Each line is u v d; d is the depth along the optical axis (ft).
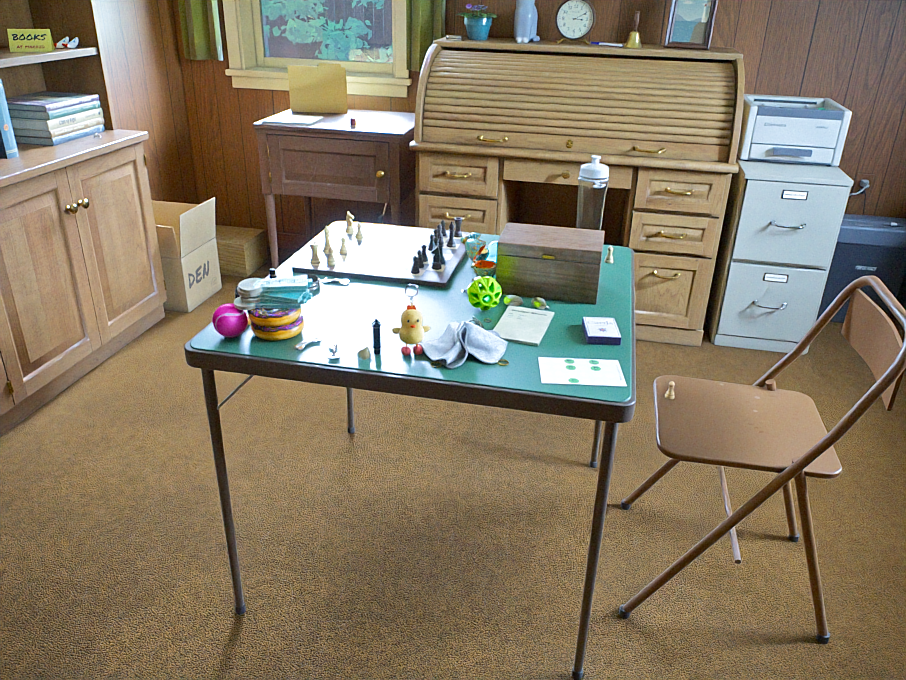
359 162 10.258
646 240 9.622
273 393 8.732
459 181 9.822
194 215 10.441
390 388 4.461
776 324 9.869
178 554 6.304
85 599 5.833
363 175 10.318
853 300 5.623
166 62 11.843
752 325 9.943
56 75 9.266
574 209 11.771
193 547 6.384
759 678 5.326
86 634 5.529
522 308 5.301
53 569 6.113
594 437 7.424
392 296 5.489
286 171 10.553
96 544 6.388
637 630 5.691
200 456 7.573
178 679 5.199
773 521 6.881
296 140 10.301
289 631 5.600
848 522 6.894
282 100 12.112
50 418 8.136
